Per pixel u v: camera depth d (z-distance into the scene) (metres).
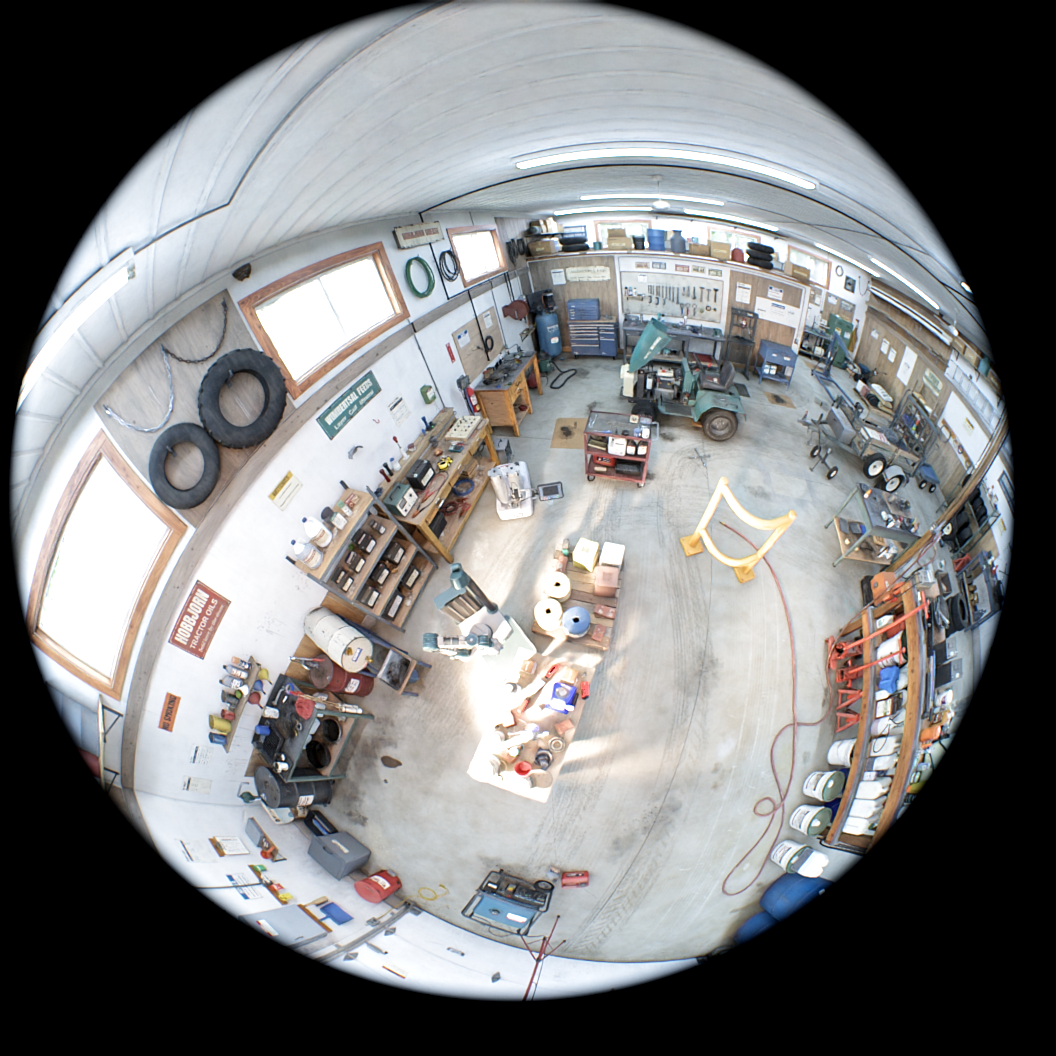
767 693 1.506
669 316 4.708
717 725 1.528
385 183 1.052
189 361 0.881
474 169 1.282
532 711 1.539
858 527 1.788
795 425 3.391
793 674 1.477
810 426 2.832
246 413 1.429
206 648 1.123
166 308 0.564
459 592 1.677
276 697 1.610
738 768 1.159
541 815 1.388
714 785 1.146
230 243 0.617
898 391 2.112
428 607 2.987
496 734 1.385
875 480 2.152
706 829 0.847
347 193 0.934
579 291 5.110
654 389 3.841
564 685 1.577
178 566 0.987
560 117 0.550
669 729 1.669
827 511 2.323
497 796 1.572
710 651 1.997
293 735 1.396
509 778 1.243
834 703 1.024
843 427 2.297
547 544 3.202
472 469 3.833
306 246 1.346
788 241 2.963
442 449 3.289
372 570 2.346
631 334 4.903
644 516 3.131
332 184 0.729
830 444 2.913
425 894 0.711
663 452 3.695
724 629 2.076
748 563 2.072
